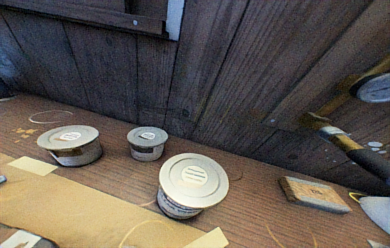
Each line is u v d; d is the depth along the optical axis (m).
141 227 0.177
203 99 0.299
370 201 0.277
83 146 0.217
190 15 0.210
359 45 0.172
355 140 0.262
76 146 0.204
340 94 0.196
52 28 0.292
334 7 0.164
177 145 0.352
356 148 0.145
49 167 0.229
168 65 0.272
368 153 0.133
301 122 0.239
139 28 0.218
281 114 0.260
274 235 0.199
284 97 0.241
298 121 0.248
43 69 0.385
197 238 0.178
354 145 0.149
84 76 0.357
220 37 0.217
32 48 0.345
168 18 0.220
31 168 0.221
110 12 0.215
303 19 0.178
